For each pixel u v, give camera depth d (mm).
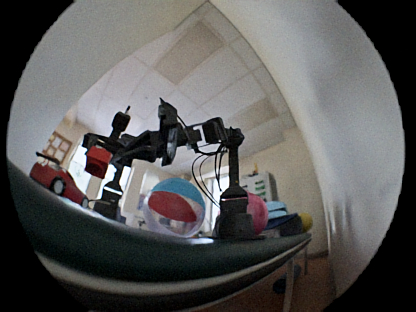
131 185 4061
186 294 101
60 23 86
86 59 313
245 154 4046
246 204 443
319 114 290
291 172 2924
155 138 272
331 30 57
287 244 374
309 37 106
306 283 633
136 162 4499
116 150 320
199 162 4548
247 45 1738
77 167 3025
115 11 229
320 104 238
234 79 2265
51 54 129
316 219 1784
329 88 145
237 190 485
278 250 300
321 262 1071
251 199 690
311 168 2290
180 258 123
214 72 2188
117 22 300
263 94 2442
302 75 259
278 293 613
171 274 105
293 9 84
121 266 77
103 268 66
